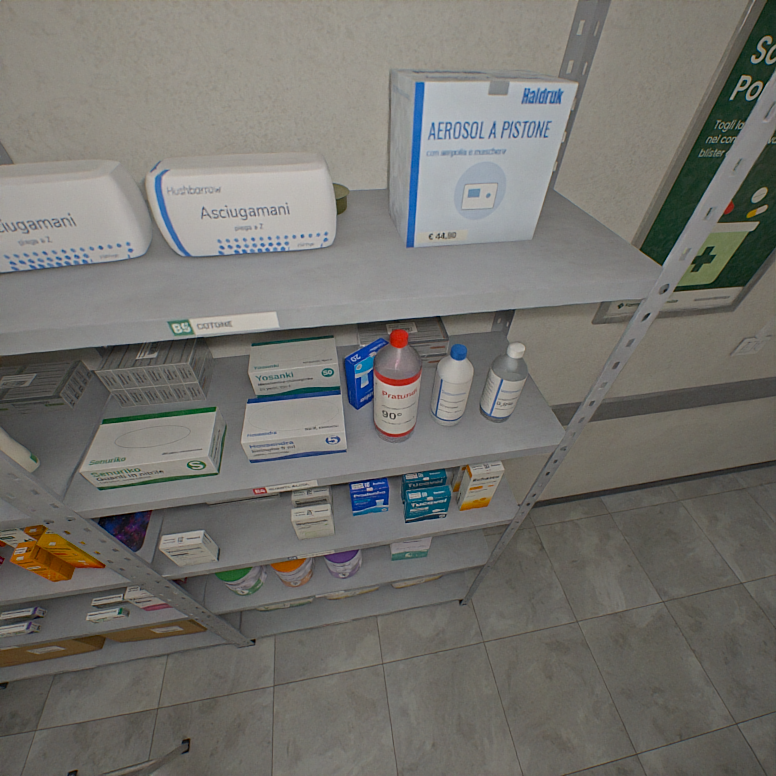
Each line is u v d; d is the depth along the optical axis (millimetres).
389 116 634
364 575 1257
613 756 1336
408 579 1263
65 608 1164
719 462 2054
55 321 398
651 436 1673
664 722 1403
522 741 1364
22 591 867
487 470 901
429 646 1572
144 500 657
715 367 1362
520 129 448
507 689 1473
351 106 614
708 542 1901
